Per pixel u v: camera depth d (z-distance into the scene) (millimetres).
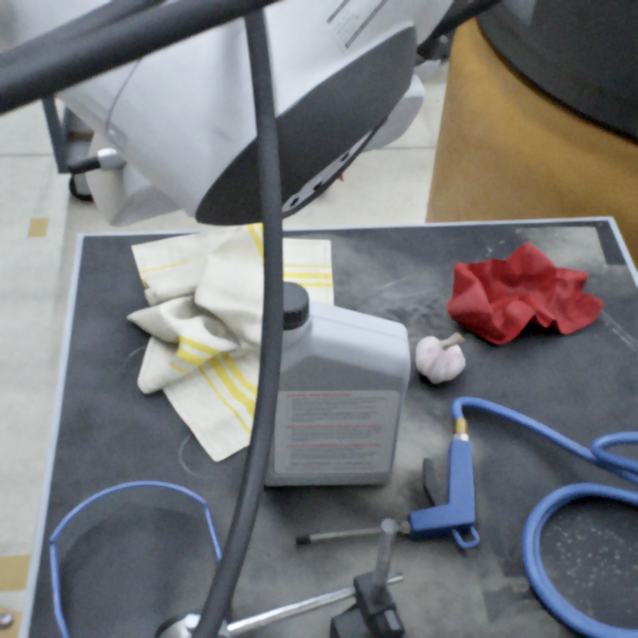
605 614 916
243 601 910
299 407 892
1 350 2401
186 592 914
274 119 316
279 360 303
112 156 488
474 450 1036
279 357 303
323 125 336
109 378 1086
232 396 1070
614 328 1165
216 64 323
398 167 2953
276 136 317
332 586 923
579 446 1020
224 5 164
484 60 1647
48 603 904
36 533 956
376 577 755
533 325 1164
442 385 1095
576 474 1020
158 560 935
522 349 1137
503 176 1643
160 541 949
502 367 1117
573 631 903
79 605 903
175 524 962
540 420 1066
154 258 1218
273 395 298
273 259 309
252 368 1100
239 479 1000
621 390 1100
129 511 971
